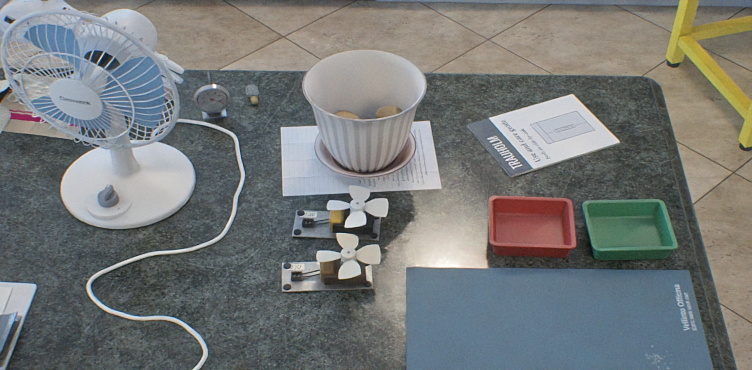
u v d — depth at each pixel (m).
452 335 1.603
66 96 1.578
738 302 2.817
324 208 1.793
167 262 1.703
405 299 1.655
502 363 1.568
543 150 1.893
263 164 1.867
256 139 1.913
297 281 1.672
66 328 1.607
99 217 1.742
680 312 1.639
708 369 1.564
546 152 1.889
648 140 1.924
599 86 2.031
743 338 2.733
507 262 1.712
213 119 1.950
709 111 3.369
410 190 1.825
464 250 1.729
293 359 1.572
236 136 1.918
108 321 1.618
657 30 3.671
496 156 1.880
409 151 1.855
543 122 1.946
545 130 1.931
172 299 1.650
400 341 1.598
